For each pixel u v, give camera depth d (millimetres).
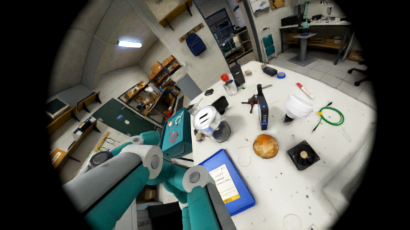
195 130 549
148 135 75
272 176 200
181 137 636
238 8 2060
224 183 266
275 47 1561
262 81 484
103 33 585
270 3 837
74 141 479
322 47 846
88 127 719
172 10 702
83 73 747
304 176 142
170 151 648
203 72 1740
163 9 671
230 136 393
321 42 714
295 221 85
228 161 319
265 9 938
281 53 1660
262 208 154
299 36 841
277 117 307
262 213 144
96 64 811
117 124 1441
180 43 1229
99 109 1128
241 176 256
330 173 96
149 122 2467
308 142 183
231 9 2354
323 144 147
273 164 221
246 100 472
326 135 150
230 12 2494
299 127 228
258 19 1091
